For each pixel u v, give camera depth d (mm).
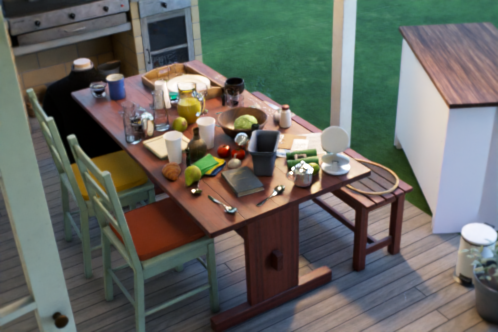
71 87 4202
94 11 4993
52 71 5611
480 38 4148
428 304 3376
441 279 3533
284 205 2873
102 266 3741
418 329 3232
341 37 4022
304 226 3985
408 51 4260
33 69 5519
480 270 3057
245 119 3332
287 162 3094
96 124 4331
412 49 4072
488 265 3319
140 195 3586
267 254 3214
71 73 4216
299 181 2945
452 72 3722
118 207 2791
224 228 2744
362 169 3089
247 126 3320
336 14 3996
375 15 7212
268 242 3182
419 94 4042
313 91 5616
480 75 3672
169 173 3062
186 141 3340
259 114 3431
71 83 4205
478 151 3599
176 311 3407
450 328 3229
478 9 7243
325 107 5348
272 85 5755
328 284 3536
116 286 3591
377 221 3999
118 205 2786
